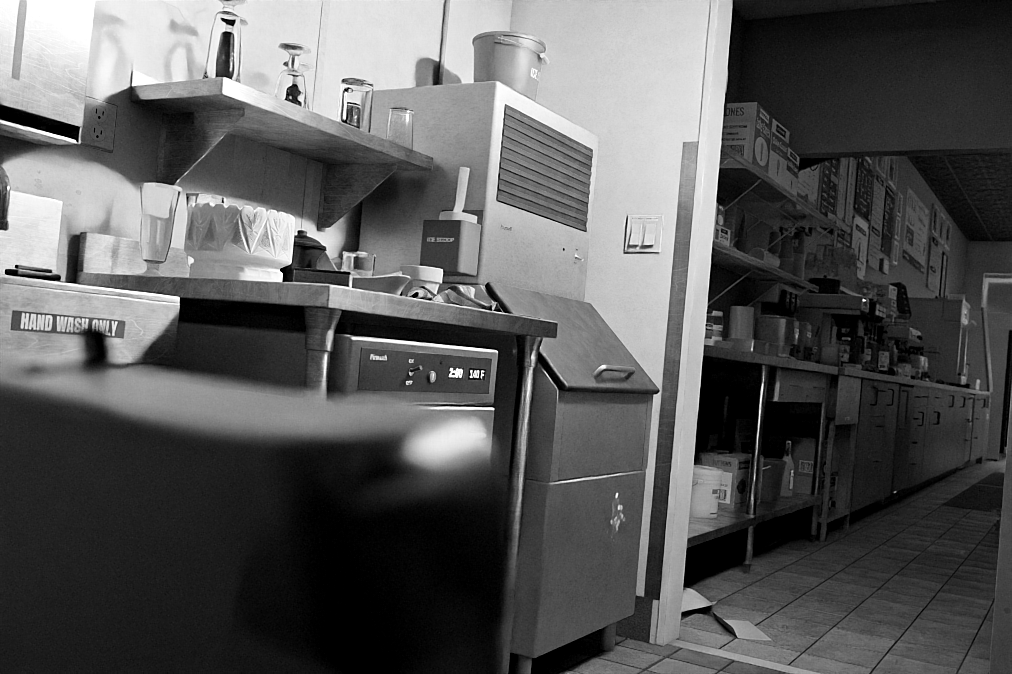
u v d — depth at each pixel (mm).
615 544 2705
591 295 3113
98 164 2011
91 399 246
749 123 4509
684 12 3013
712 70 2952
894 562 4713
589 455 2527
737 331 5289
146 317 1670
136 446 224
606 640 2823
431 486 185
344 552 174
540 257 2742
